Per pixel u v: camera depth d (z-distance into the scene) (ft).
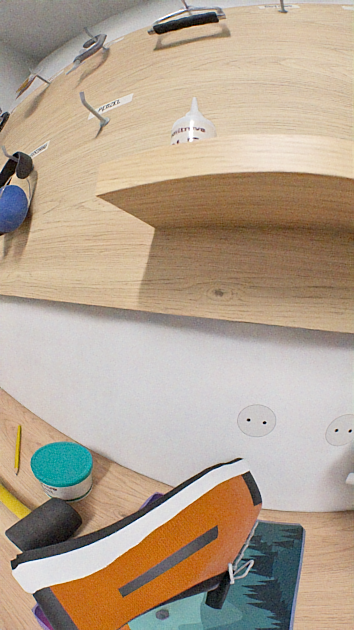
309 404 0.697
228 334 0.826
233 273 0.701
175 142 0.516
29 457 0.985
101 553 0.331
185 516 0.470
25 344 1.446
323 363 0.674
